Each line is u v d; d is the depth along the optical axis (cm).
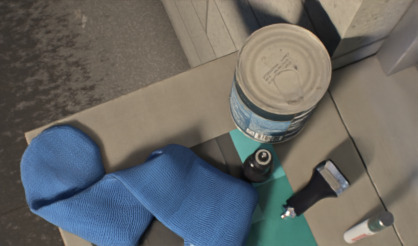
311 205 71.5
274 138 72.6
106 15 180.7
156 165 70.1
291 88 64.6
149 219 70.8
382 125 75.5
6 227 166.3
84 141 73.6
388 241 72.3
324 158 74.4
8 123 172.8
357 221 72.8
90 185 71.7
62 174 72.2
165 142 74.5
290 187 73.5
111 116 75.1
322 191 71.2
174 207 70.3
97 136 74.5
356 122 75.5
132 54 178.1
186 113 75.4
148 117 75.2
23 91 175.0
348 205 73.2
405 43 69.1
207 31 134.8
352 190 73.6
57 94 175.0
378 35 71.4
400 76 77.0
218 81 76.4
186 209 70.4
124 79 176.4
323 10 69.0
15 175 169.5
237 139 74.7
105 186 70.7
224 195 70.9
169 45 179.0
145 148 74.3
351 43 70.2
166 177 70.1
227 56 77.1
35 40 178.5
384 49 74.5
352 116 75.7
